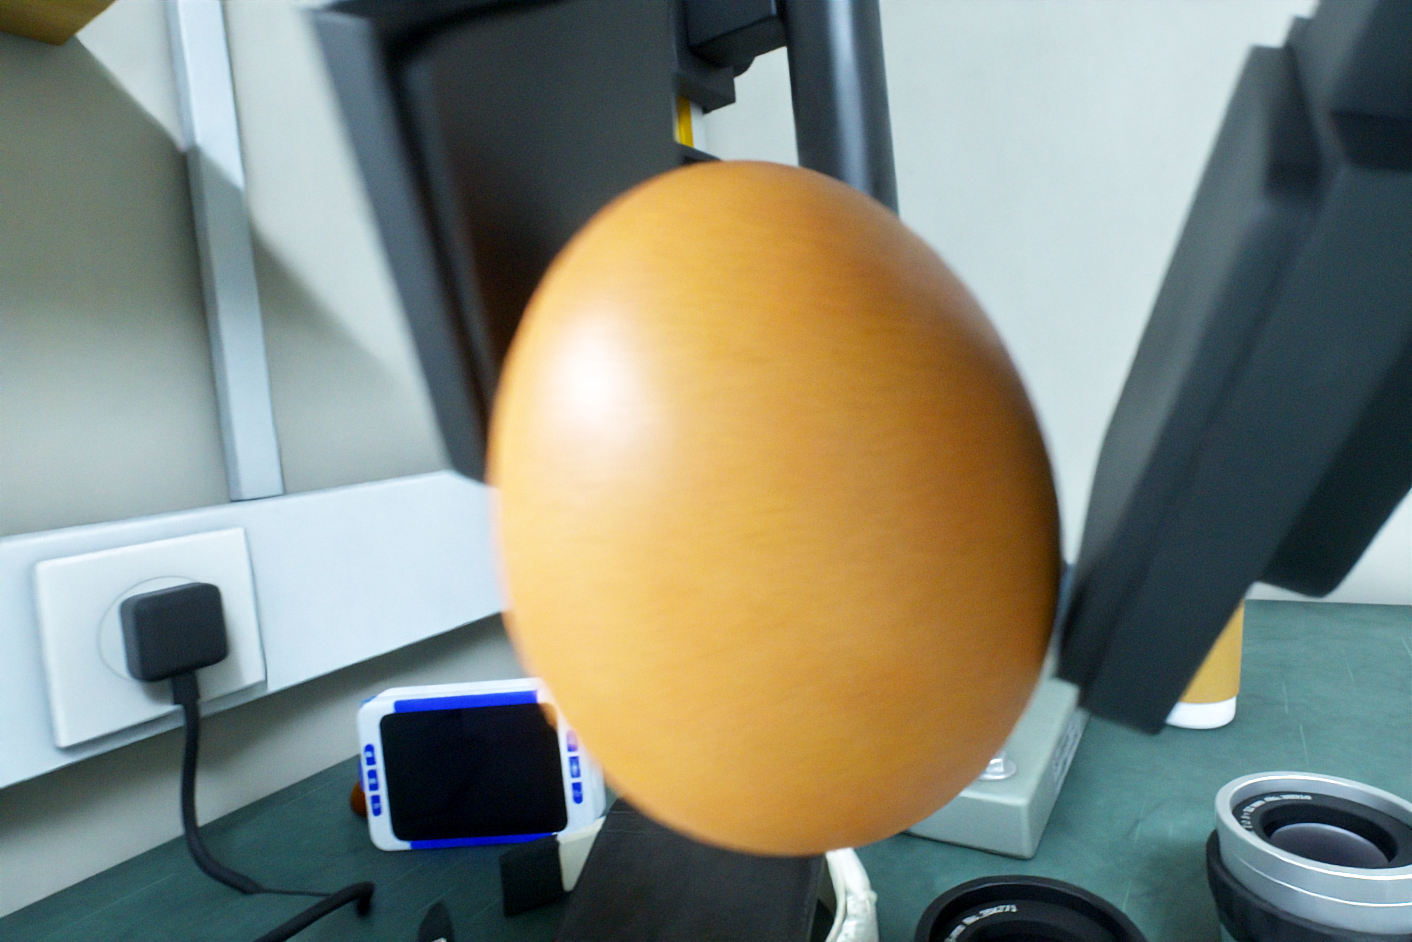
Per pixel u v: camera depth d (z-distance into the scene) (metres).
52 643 0.341
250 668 0.406
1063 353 0.698
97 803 0.394
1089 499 0.068
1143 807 0.356
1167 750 0.405
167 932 0.336
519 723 0.374
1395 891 0.213
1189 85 0.632
